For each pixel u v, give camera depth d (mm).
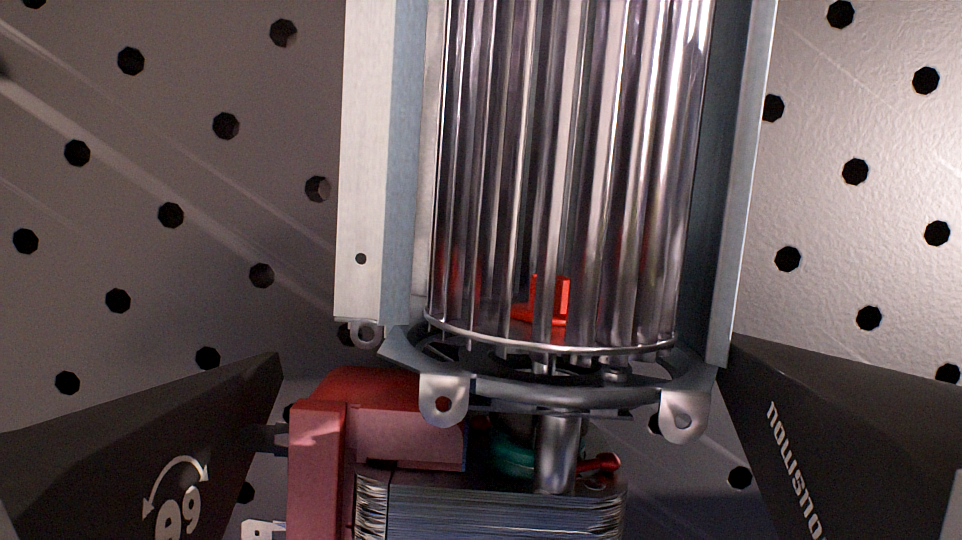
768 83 138
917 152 140
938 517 50
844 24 139
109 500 68
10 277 144
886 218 142
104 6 135
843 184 141
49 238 143
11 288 145
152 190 141
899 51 137
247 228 143
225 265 144
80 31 136
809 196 141
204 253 143
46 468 62
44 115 139
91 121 139
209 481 89
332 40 136
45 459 64
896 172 141
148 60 137
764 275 144
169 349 147
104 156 140
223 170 141
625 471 151
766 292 145
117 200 142
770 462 85
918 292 145
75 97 138
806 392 73
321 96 138
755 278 144
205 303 145
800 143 140
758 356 89
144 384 148
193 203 142
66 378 152
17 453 67
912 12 135
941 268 144
